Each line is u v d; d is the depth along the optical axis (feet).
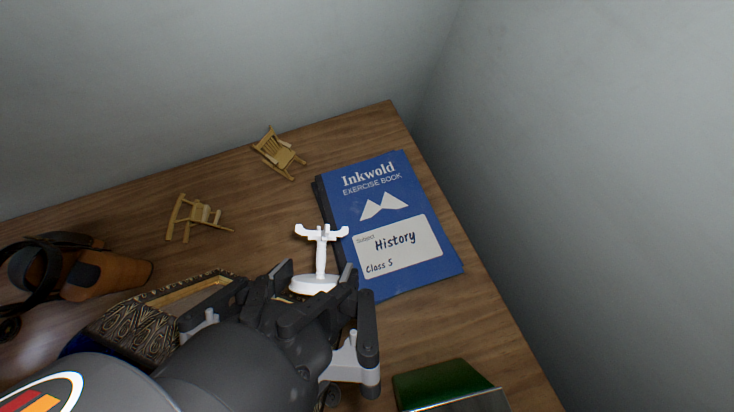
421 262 1.069
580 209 0.911
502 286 1.590
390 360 1.000
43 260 1.303
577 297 1.050
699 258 0.640
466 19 1.155
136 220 1.405
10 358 1.154
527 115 1.002
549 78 0.867
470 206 1.656
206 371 0.287
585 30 0.721
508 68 1.018
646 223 0.727
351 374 0.395
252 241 1.279
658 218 0.696
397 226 1.148
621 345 0.927
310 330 0.453
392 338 1.032
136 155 1.408
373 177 1.271
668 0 0.553
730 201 0.559
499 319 1.022
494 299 1.055
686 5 0.531
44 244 0.824
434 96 1.652
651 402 0.885
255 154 1.520
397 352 1.009
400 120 1.517
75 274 0.996
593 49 0.717
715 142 0.553
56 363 0.207
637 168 0.706
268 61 1.120
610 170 0.774
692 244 0.644
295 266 1.201
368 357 0.384
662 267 0.724
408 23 1.171
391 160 1.303
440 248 1.086
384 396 0.953
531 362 0.951
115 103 1.071
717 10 0.496
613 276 0.872
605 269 0.892
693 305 0.683
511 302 1.548
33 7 0.714
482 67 1.155
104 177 1.495
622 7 0.629
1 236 1.453
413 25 1.190
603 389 1.073
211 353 0.311
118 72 0.956
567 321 1.148
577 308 1.069
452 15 1.209
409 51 1.338
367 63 1.321
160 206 1.429
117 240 1.363
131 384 0.185
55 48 0.821
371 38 1.182
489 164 1.329
